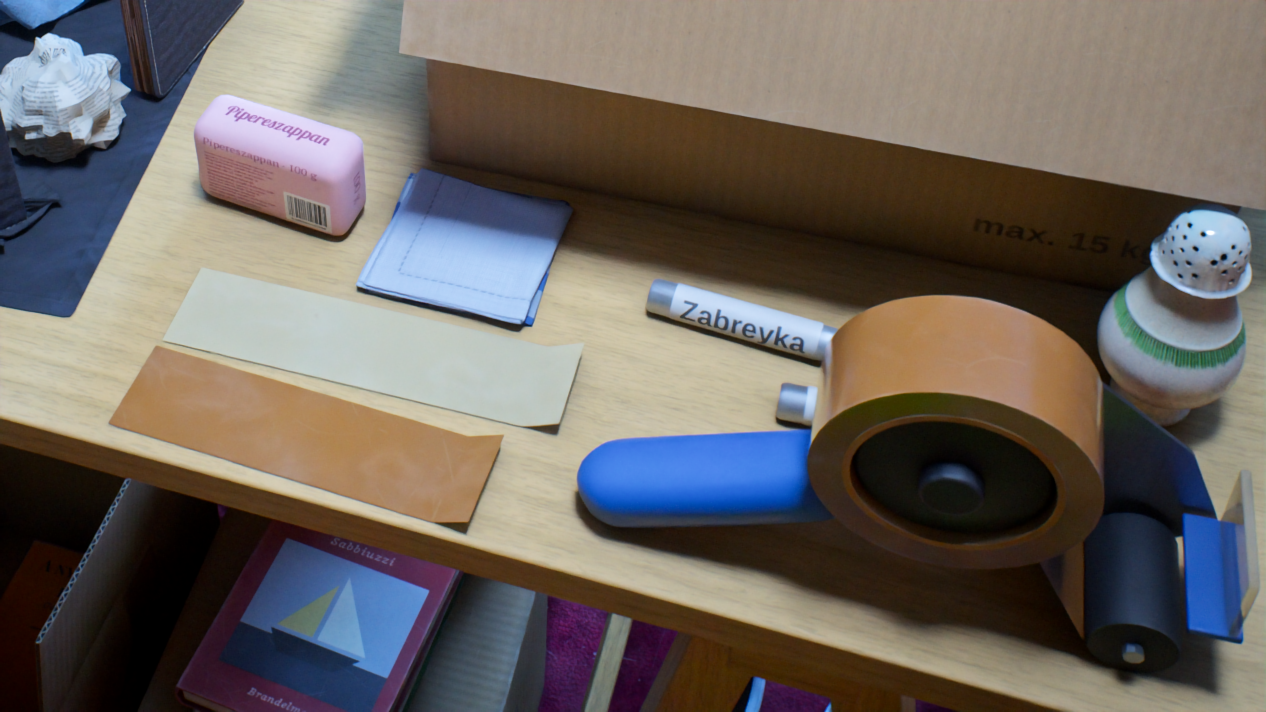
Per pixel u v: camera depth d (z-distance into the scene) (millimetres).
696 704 926
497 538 787
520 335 871
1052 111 766
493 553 784
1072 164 770
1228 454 816
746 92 799
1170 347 784
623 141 908
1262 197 755
